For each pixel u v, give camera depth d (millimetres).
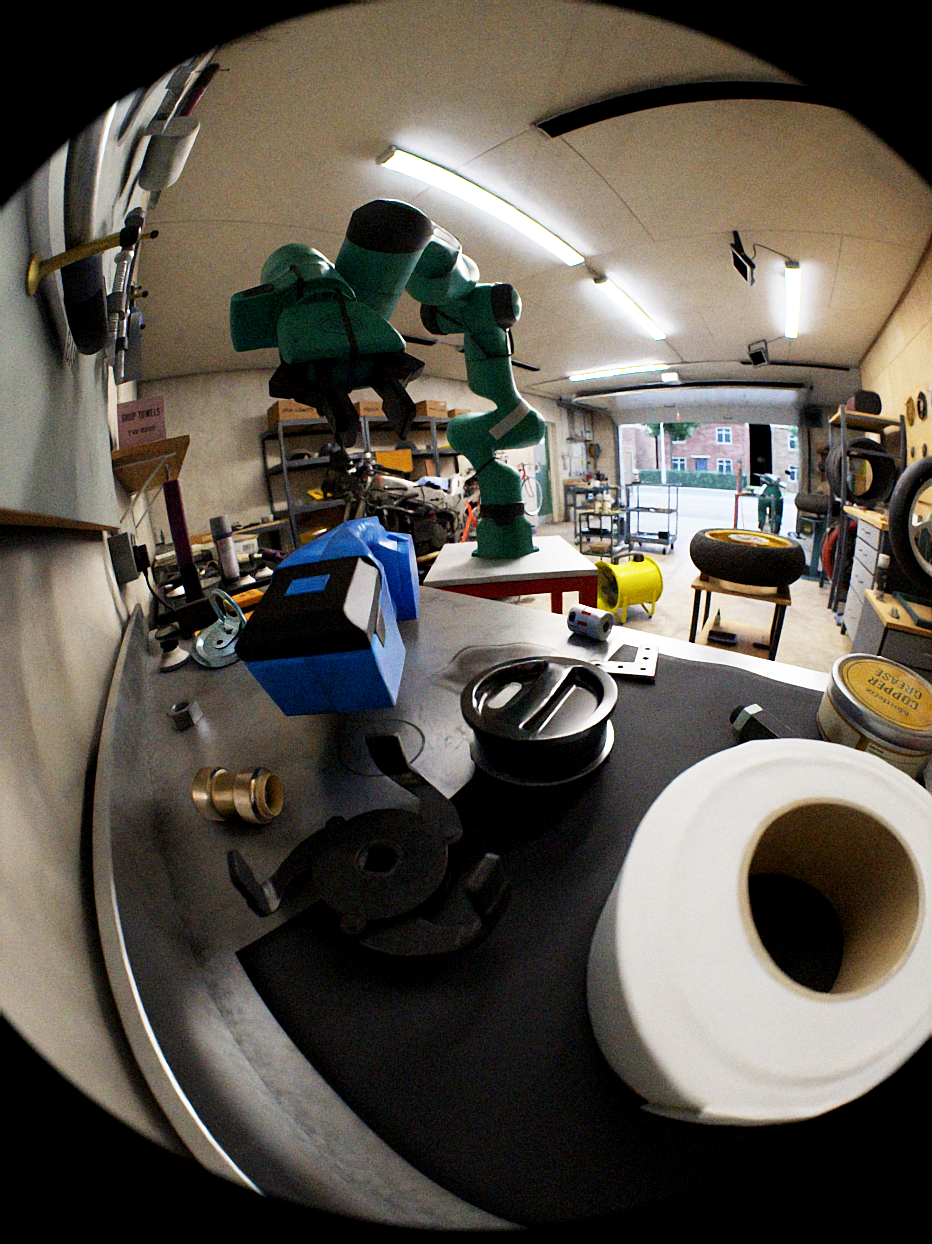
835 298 1155
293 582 210
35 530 133
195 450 2647
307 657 188
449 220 1240
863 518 1408
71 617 189
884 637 934
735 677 258
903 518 830
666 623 2374
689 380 4515
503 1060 61
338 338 229
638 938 66
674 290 1896
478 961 103
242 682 340
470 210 1160
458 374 4500
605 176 817
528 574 798
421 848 146
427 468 4006
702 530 1706
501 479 888
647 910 73
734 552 1362
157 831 149
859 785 84
